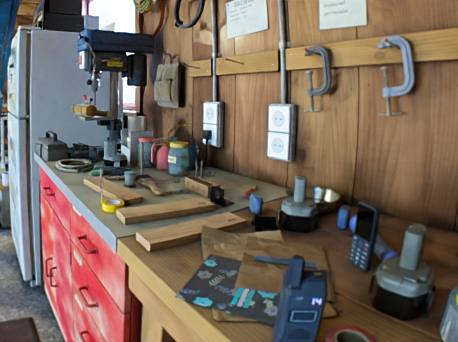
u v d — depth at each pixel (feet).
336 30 2.613
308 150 2.903
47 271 4.548
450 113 1.679
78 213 3.235
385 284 1.037
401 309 0.946
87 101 5.714
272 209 2.531
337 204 2.471
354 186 2.403
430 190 1.776
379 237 1.553
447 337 0.726
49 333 4.493
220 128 4.076
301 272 0.964
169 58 5.362
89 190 3.259
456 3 1.606
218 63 4.125
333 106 2.657
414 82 1.947
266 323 1.135
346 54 2.466
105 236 2.310
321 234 1.936
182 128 4.997
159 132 5.649
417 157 1.901
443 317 0.811
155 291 1.613
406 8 1.978
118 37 5.162
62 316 4.105
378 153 2.217
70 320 3.680
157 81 5.191
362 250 1.418
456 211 1.570
